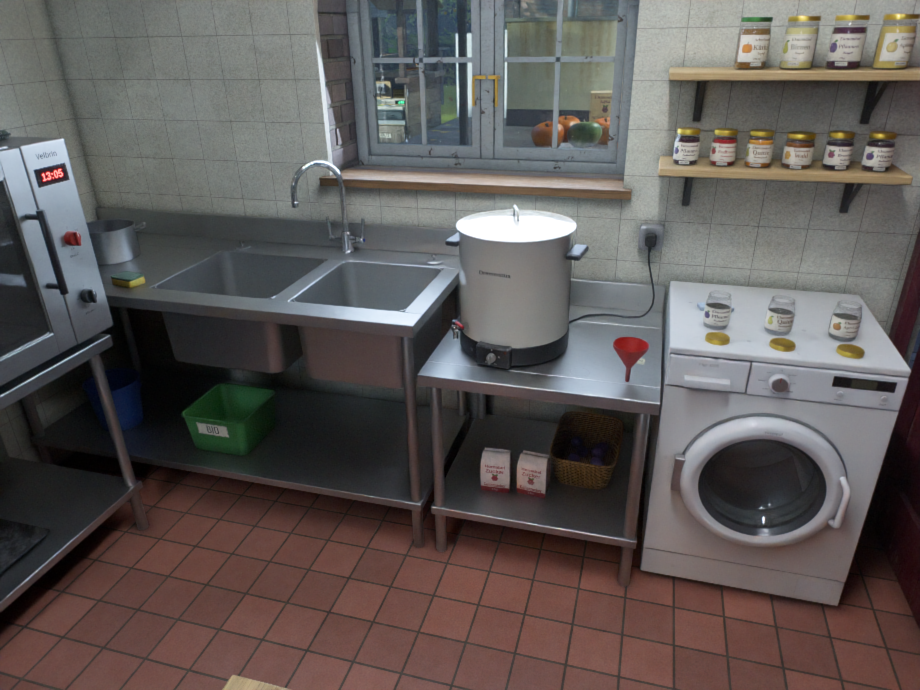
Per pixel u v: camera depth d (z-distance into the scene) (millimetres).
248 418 2498
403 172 2603
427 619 2085
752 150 1974
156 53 2544
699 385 1863
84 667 1950
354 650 1987
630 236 2349
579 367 2043
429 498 2619
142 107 2659
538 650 1975
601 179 2423
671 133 2171
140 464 2859
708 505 2022
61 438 2687
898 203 2079
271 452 2572
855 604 2109
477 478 2402
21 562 2061
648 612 2095
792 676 1882
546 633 2030
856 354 1776
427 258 2516
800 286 2264
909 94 1952
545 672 1908
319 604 2147
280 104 2495
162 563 2325
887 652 1948
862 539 2371
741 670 1902
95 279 2065
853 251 2172
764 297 2184
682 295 2212
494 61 2512
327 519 2518
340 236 2586
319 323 2040
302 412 2836
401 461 2504
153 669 1940
